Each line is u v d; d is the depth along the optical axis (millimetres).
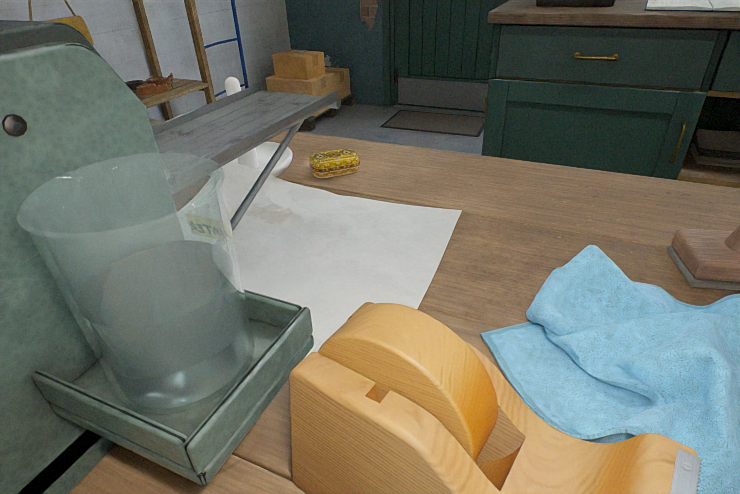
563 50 1490
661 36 1368
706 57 1349
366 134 3294
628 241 430
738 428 248
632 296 324
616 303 327
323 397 180
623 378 285
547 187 527
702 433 244
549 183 536
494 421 182
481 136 3181
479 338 331
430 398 166
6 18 2066
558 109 1587
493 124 1697
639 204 487
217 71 3270
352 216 481
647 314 320
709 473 226
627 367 287
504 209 488
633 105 1483
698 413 254
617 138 1557
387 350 168
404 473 172
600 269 330
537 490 169
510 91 1615
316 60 3341
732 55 1323
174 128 384
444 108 3690
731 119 1846
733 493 226
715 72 1439
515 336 326
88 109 213
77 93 207
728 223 449
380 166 593
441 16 3366
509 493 167
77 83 206
